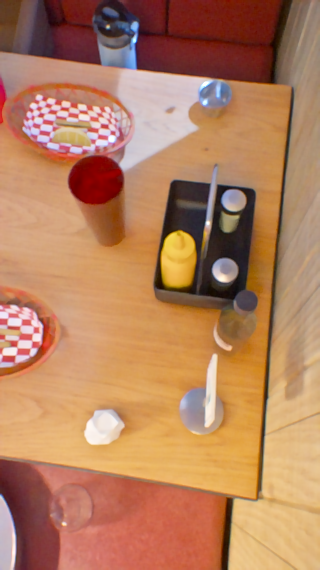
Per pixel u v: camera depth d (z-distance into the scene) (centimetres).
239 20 130.3
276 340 76.5
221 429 75.2
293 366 62.4
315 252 59.2
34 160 92.1
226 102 93.8
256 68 135.0
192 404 75.7
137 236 86.5
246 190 82.2
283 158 91.0
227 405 76.3
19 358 79.1
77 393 77.5
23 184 90.4
